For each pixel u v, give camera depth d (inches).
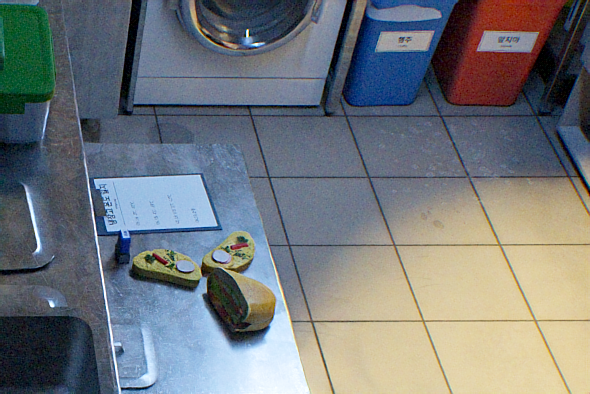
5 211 65.97
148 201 103.36
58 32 77.75
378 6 161.85
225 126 167.98
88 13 149.27
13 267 63.36
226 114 169.74
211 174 106.51
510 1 162.93
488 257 154.05
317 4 158.96
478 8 164.16
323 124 169.65
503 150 168.30
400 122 171.01
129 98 166.08
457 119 172.23
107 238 100.29
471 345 143.92
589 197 162.87
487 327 146.03
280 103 170.59
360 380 139.13
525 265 153.53
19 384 52.84
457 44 170.35
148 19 160.51
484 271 152.33
